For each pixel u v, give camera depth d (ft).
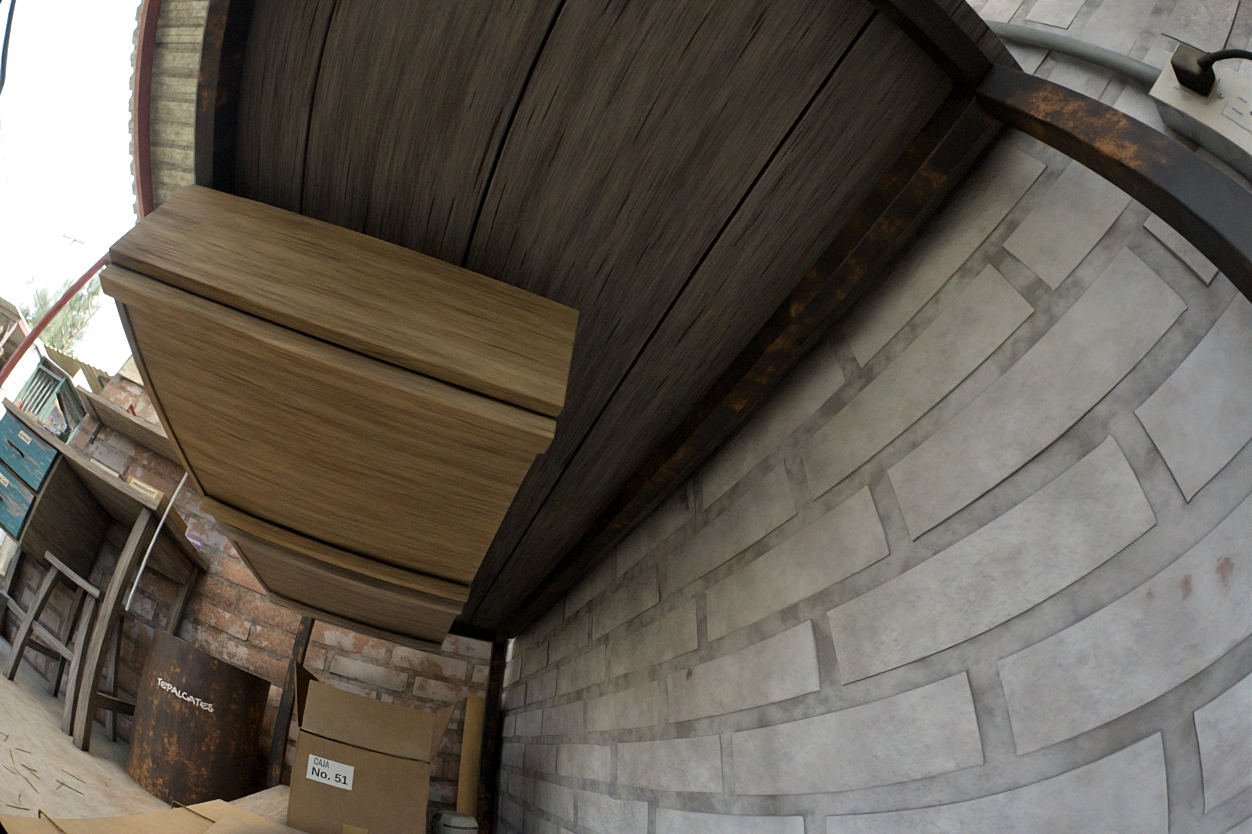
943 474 0.999
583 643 2.826
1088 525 0.604
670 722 1.671
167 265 0.679
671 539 2.236
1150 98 0.442
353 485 1.356
